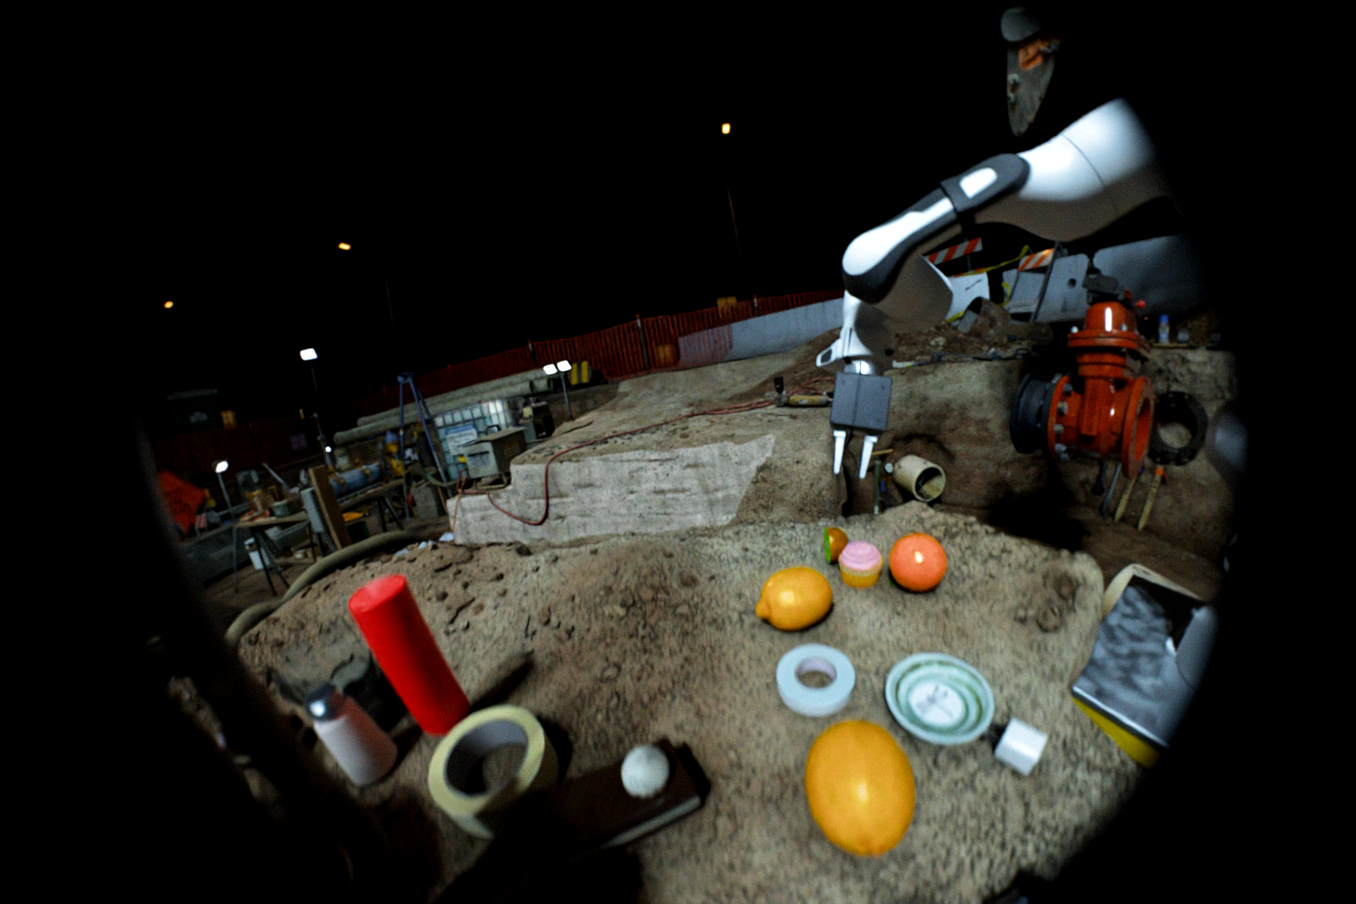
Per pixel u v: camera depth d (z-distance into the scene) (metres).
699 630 0.411
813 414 1.531
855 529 0.575
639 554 0.534
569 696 0.326
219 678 0.070
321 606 0.454
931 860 0.124
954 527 0.444
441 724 0.245
